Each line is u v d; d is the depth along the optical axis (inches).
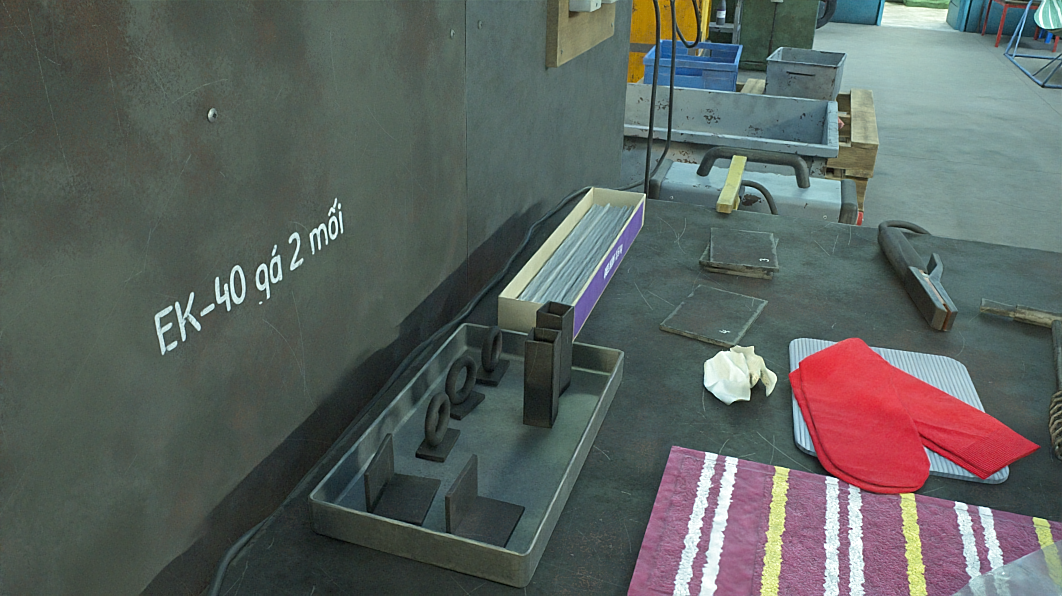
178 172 20.42
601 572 21.59
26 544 17.63
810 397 28.85
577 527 23.13
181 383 21.76
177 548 22.61
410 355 31.18
